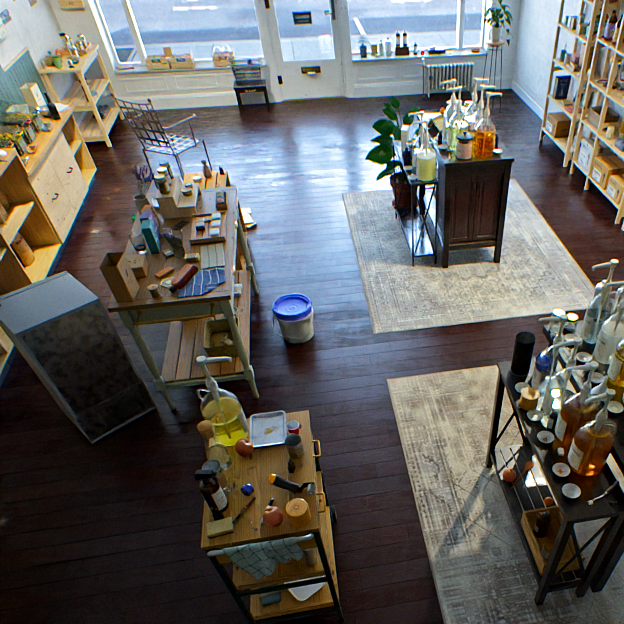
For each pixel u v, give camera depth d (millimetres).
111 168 6300
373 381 3892
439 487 3262
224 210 3759
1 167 4084
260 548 1948
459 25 7776
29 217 4701
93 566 2908
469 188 4424
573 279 4781
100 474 3321
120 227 5372
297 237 5258
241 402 3743
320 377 3918
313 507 2105
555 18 6644
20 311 2936
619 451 2247
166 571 2890
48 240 4873
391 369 3980
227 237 3511
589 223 5474
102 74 7221
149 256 3351
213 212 3650
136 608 2753
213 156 6545
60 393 3142
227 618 2720
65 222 5046
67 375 3117
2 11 5459
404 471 3348
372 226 5402
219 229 3530
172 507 3162
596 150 5667
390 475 3327
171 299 3046
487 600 2785
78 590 2816
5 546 2986
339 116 7477
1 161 4136
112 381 3341
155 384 3490
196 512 3140
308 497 2136
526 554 2819
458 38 7894
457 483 3283
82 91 6685
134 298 3049
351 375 3934
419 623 2708
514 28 7758
